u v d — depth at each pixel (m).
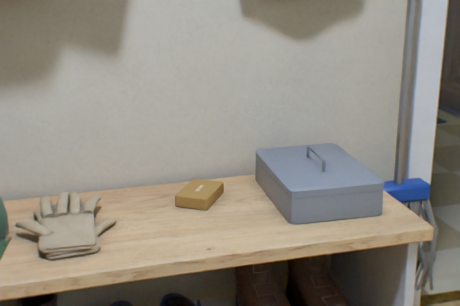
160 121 1.388
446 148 3.028
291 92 1.444
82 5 1.277
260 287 1.362
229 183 1.409
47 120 1.327
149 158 1.407
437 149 3.016
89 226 1.155
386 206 1.282
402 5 1.449
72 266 1.068
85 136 1.357
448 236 2.164
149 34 1.327
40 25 1.269
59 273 1.047
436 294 1.817
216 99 1.405
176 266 1.084
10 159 1.332
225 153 1.449
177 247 1.126
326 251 1.150
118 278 1.064
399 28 1.464
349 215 1.225
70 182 1.379
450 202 2.432
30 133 1.327
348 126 1.506
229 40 1.373
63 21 1.277
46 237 1.120
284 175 1.258
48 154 1.349
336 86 1.468
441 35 1.478
